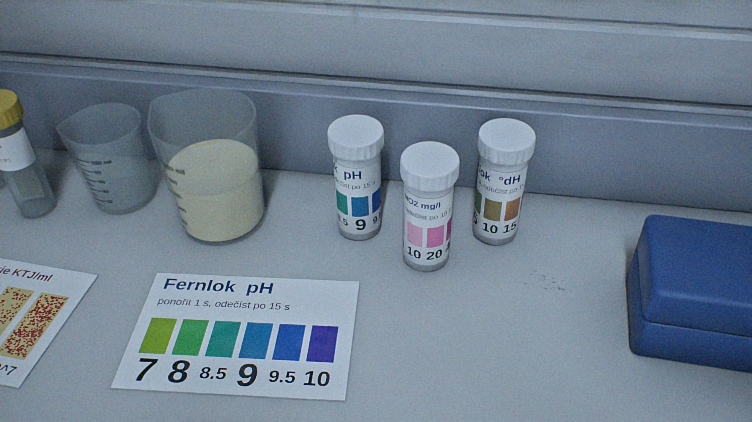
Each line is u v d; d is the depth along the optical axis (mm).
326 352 475
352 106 563
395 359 472
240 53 583
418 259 521
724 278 436
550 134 551
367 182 516
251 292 515
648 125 532
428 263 522
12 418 443
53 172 622
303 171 616
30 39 607
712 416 437
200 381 460
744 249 454
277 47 574
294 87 570
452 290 515
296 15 552
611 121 535
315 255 543
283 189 601
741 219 566
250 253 546
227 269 534
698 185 561
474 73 561
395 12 540
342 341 482
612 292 512
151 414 444
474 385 456
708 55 521
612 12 511
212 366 468
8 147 531
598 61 538
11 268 536
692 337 447
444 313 500
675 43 519
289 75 593
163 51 594
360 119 513
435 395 451
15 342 485
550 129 548
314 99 564
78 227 570
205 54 589
